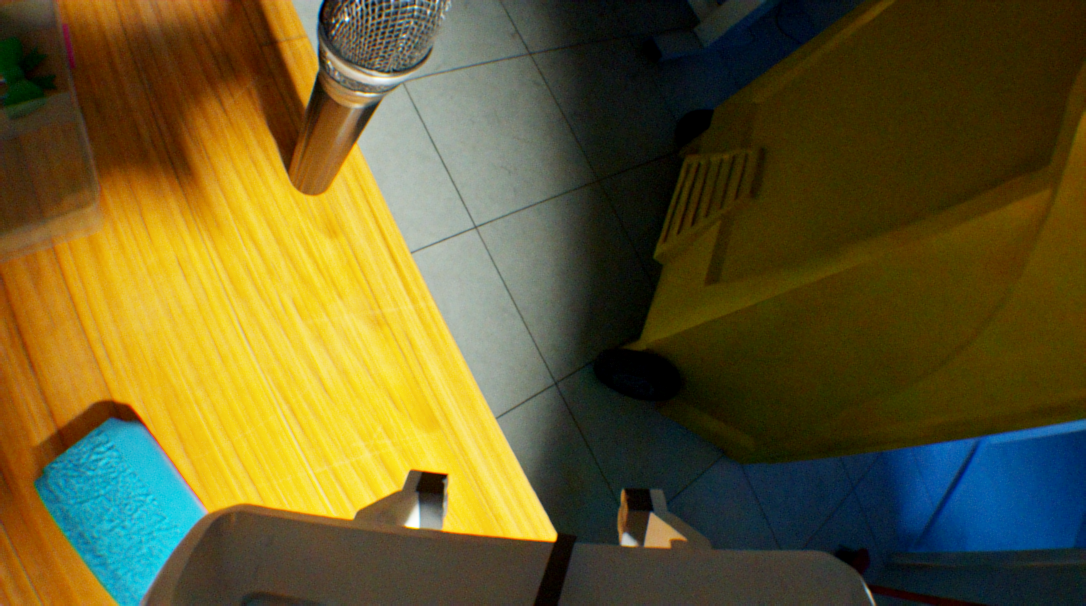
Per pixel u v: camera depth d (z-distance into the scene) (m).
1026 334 0.842
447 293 1.403
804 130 1.265
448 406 0.389
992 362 0.931
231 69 0.372
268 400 0.338
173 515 0.285
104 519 0.267
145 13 0.351
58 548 0.264
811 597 0.163
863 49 1.209
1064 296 0.746
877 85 1.105
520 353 1.452
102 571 0.266
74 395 0.287
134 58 0.342
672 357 1.361
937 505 2.132
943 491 2.174
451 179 1.481
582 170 1.680
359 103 0.283
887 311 0.961
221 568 0.154
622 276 1.651
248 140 0.368
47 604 0.253
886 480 2.002
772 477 1.736
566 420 1.464
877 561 1.885
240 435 0.325
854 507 1.885
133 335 0.310
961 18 0.962
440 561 0.170
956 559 1.708
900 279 0.887
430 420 0.381
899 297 0.922
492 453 0.394
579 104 1.739
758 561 0.178
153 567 0.273
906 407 1.151
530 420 1.420
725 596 0.163
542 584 0.157
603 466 1.479
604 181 1.707
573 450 1.452
